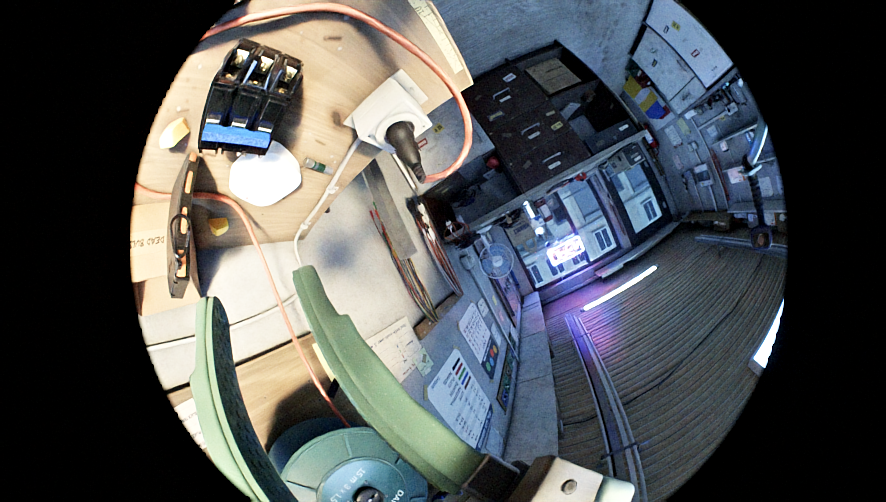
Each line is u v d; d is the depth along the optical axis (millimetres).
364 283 524
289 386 196
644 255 1954
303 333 295
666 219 1861
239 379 117
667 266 1359
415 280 703
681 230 1606
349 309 435
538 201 1331
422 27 109
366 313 477
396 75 158
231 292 182
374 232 669
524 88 885
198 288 98
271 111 73
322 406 225
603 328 1385
